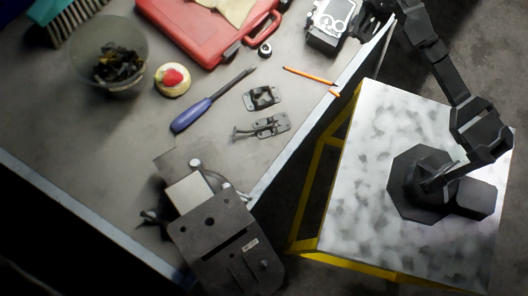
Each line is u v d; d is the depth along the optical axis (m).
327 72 1.447
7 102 1.208
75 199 1.195
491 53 2.669
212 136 1.316
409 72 2.510
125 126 1.265
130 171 1.242
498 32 2.715
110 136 1.250
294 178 2.225
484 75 2.623
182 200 1.153
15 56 1.238
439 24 2.628
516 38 2.737
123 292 1.940
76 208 1.191
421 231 1.430
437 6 2.652
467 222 1.474
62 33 1.251
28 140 1.199
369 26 1.151
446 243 1.441
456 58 2.604
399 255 1.395
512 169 2.529
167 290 1.982
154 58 1.326
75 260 1.768
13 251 1.878
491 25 2.714
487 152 1.050
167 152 1.194
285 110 1.386
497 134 1.072
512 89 2.648
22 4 1.247
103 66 1.205
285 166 2.228
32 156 1.193
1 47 1.234
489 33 2.698
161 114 1.296
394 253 1.393
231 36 1.336
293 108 1.394
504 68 2.668
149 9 1.295
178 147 1.287
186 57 1.350
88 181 1.212
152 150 1.268
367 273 2.076
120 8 1.335
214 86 1.350
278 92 1.389
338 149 2.313
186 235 1.071
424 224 1.437
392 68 2.490
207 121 1.322
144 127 1.277
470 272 1.438
